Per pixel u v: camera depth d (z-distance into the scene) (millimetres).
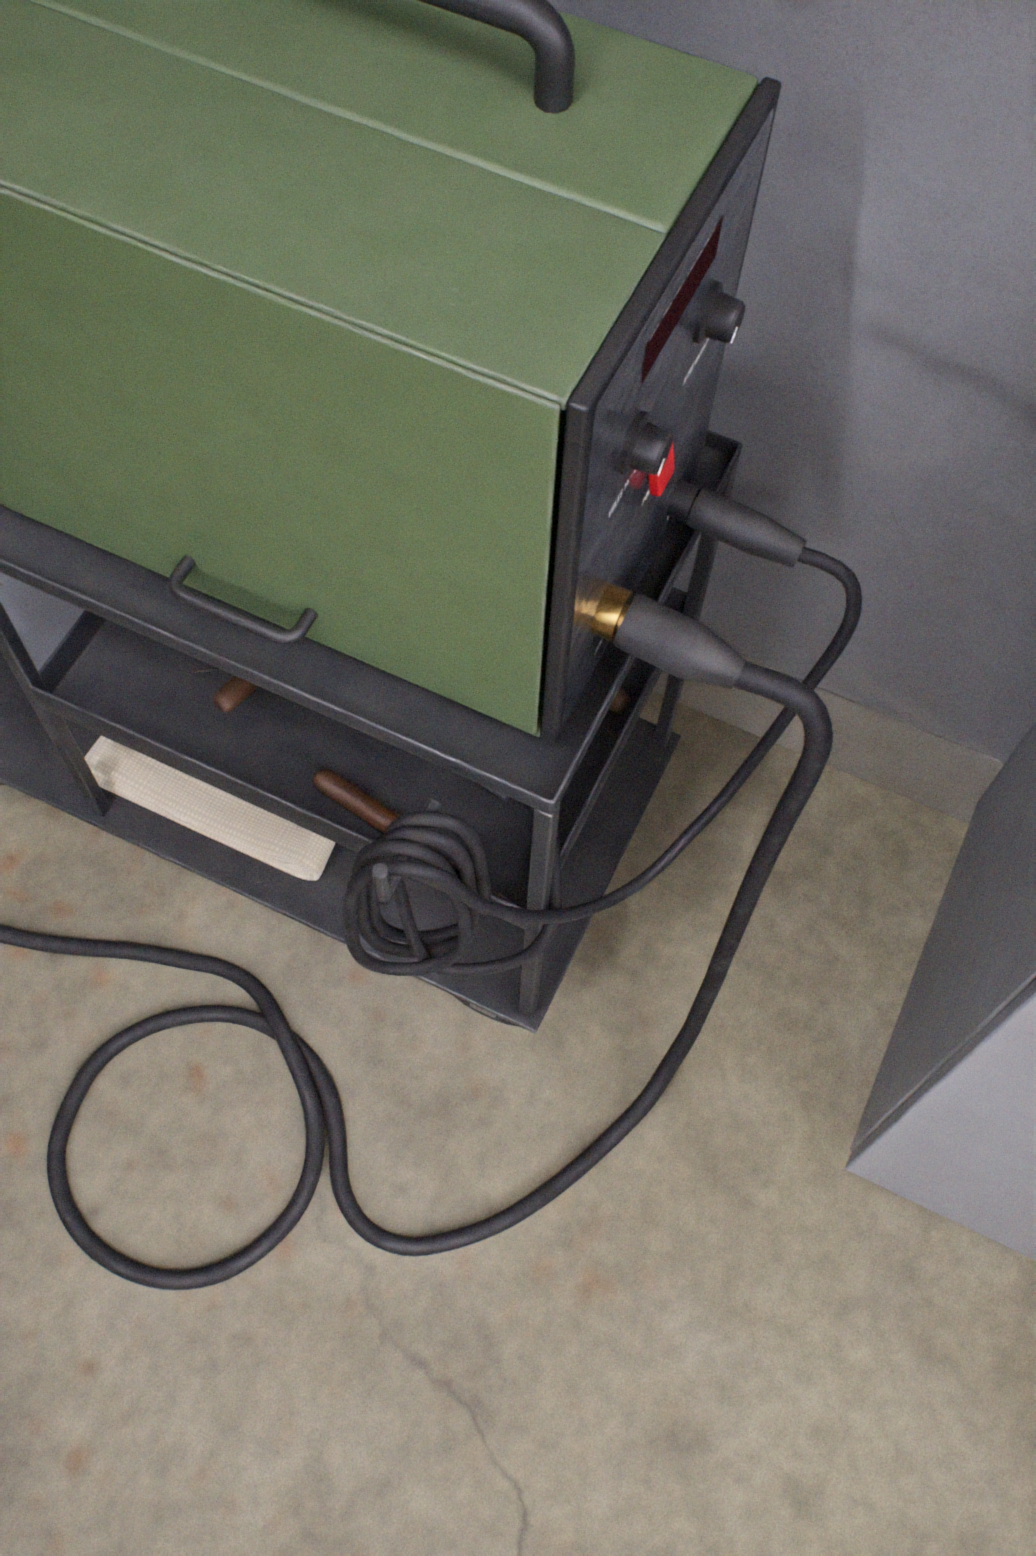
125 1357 1391
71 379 888
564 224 759
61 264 793
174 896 1611
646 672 1337
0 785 1670
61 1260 1431
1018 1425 1382
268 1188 1466
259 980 1550
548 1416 1375
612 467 808
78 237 766
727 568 1477
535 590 848
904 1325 1420
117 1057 1525
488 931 1464
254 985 1538
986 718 1492
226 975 1552
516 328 725
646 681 1332
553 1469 1355
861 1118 1446
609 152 785
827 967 1589
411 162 778
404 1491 1344
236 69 809
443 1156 1485
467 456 769
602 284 740
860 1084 1529
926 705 1519
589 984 1574
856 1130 1507
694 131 794
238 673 1041
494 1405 1378
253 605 1033
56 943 1562
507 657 929
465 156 782
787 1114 1513
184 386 838
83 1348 1394
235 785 1244
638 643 941
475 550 842
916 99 969
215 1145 1485
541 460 743
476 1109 1508
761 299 1167
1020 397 1132
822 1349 1408
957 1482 1358
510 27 765
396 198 765
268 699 1314
